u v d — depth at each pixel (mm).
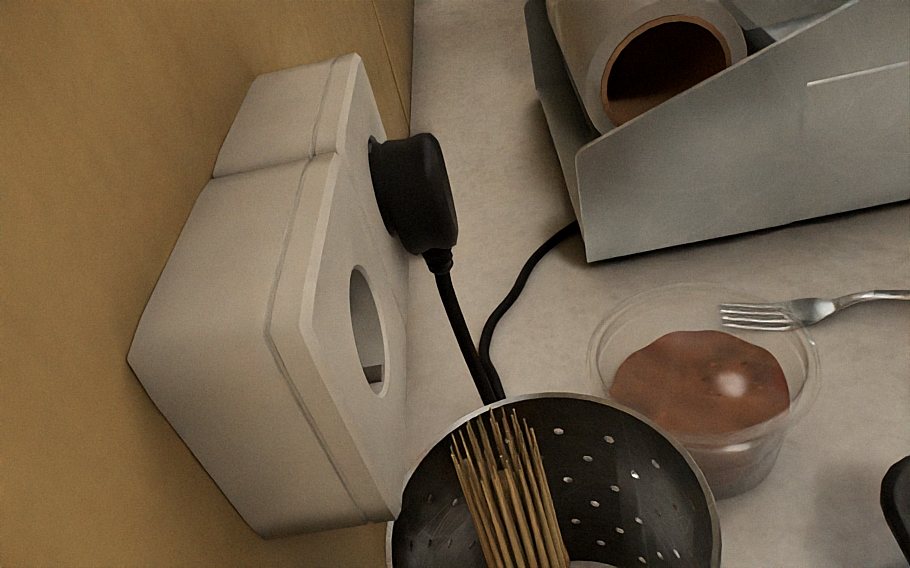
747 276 446
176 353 157
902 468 273
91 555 135
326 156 213
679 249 480
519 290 476
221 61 249
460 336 321
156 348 158
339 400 168
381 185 256
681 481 227
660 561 283
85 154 158
